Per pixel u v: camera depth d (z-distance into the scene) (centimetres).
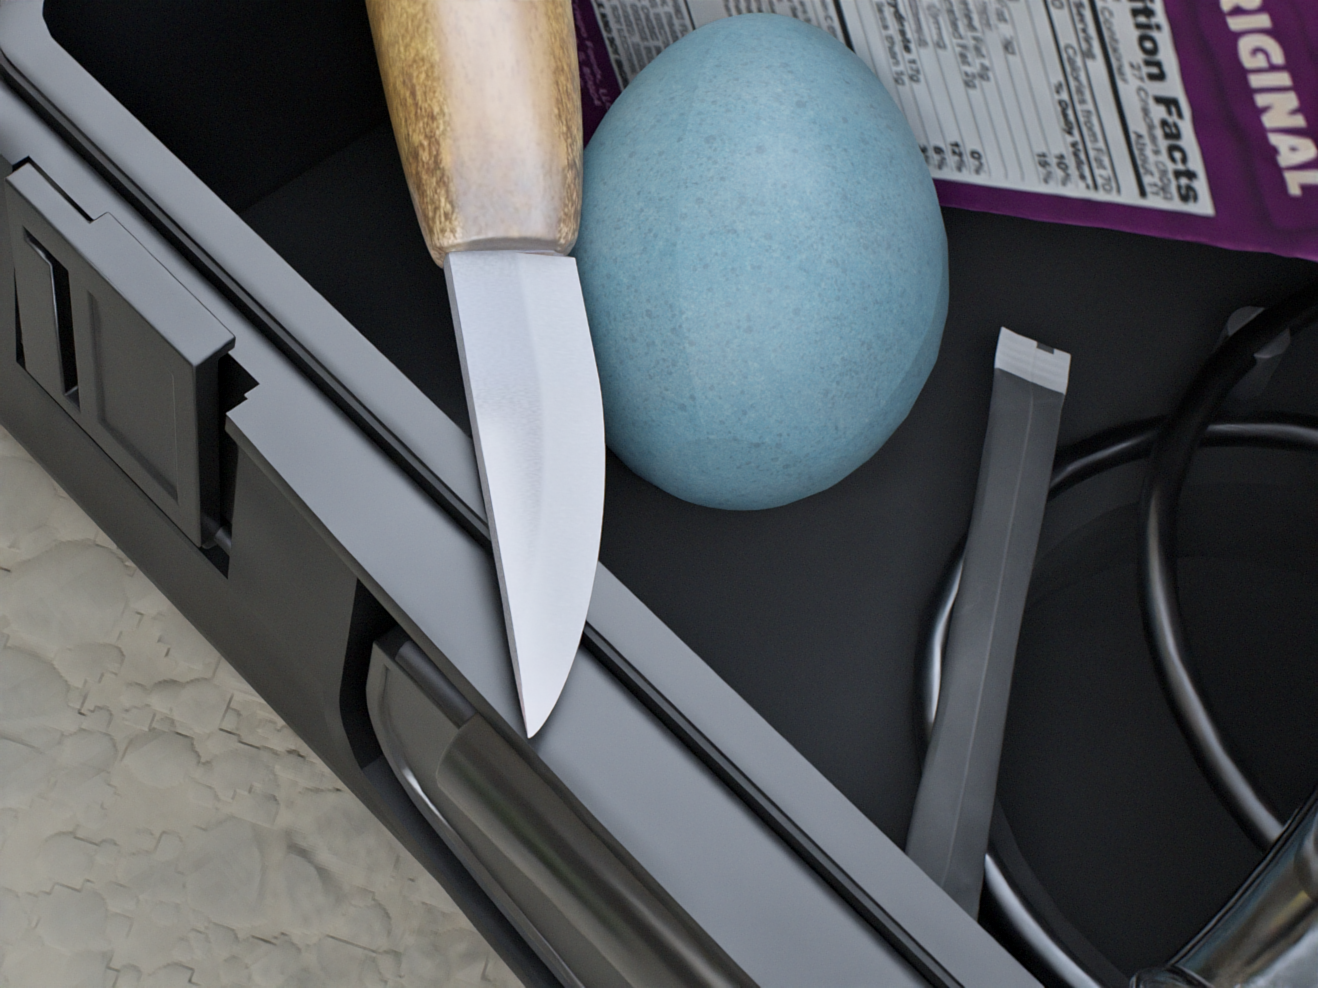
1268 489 47.0
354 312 53.8
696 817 38.8
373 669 44.2
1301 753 46.8
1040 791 46.1
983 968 37.5
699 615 44.8
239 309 43.0
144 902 47.7
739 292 42.0
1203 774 42.9
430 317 53.9
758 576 45.3
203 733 49.5
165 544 48.7
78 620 50.6
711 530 45.7
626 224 42.9
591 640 40.0
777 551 45.6
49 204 43.0
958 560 45.0
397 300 54.1
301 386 42.3
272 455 41.6
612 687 39.9
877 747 43.8
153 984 46.9
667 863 38.4
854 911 38.2
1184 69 40.8
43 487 52.0
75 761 49.1
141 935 47.4
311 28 52.2
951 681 43.1
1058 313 48.6
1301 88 39.5
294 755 49.4
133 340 43.1
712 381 42.2
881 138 43.4
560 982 45.3
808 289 42.0
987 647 43.4
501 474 40.7
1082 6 41.7
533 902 44.5
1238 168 41.0
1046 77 43.1
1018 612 43.9
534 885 40.3
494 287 42.3
